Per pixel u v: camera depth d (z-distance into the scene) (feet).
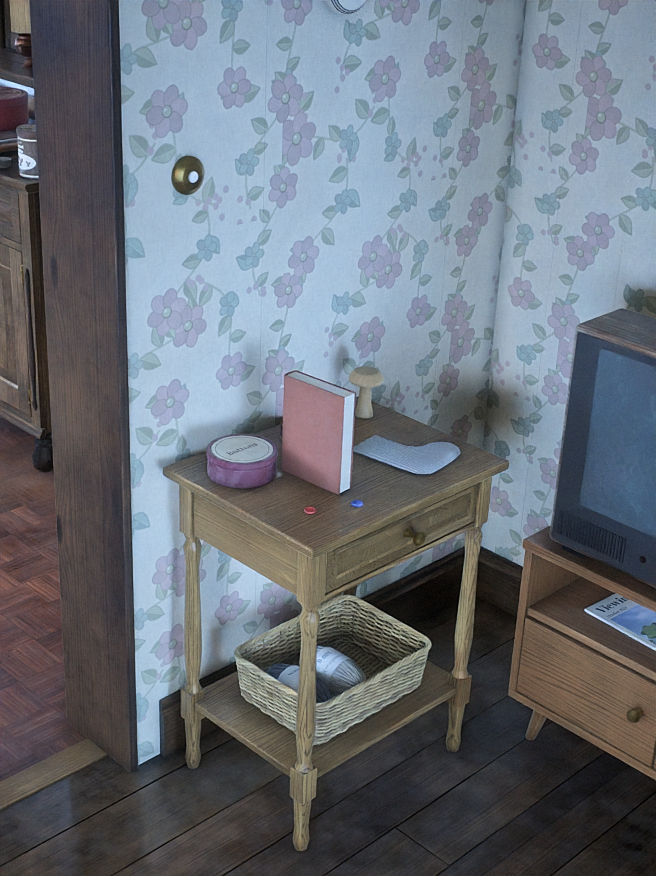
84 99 7.229
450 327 9.859
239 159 7.874
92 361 7.888
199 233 7.847
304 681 7.804
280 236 8.321
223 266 8.068
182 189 7.595
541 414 10.152
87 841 8.362
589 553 8.369
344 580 7.709
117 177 7.256
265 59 7.759
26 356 12.371
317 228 8.528
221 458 7.867
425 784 8.974
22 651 10.166
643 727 8.444
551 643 8.813
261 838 8.448
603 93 8.997
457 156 9.264
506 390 10.336
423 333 9.656
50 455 12.749
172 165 7.539
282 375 8.755
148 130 7.341
